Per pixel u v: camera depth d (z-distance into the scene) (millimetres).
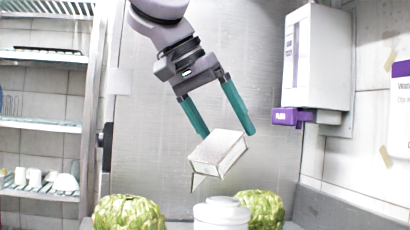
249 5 861
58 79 2122
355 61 686
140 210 561
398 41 558
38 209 2082
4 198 2030
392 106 566
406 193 509
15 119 1654
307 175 856
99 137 939
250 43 861
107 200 573
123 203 562
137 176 800
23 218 2056
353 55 689
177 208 820
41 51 1683
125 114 796
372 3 634
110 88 785
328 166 765
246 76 858
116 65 794
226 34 848
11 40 2050
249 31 860
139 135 802
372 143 618
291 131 883
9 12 2006
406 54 537
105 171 806
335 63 684
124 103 795
